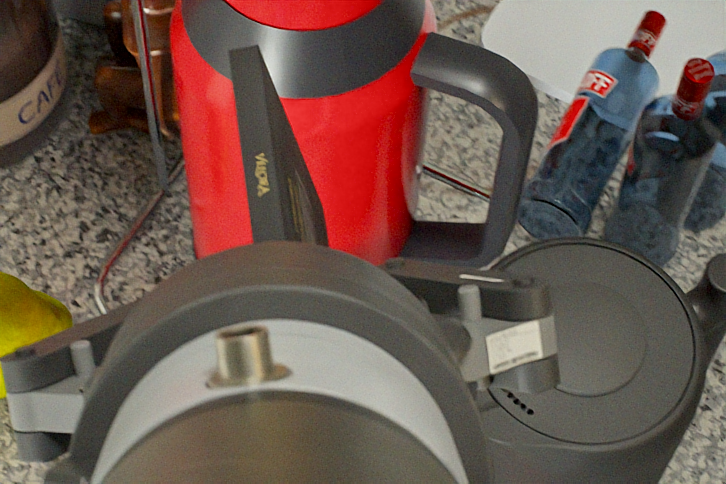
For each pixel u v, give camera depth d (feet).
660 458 1.925
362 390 0.736
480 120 2.788
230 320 0.845
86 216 2.661
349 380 0.745
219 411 0.683
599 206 2.699
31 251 2.622
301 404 0.685
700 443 2.468
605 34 2.861
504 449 1.879
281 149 1.450
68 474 0.840
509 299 1.116
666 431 1.882
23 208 2.666
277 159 1.398
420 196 2.700
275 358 0.763
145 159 2.725
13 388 1.110
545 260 1.999
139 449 0.684
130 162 2.721
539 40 2.850
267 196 1.358
